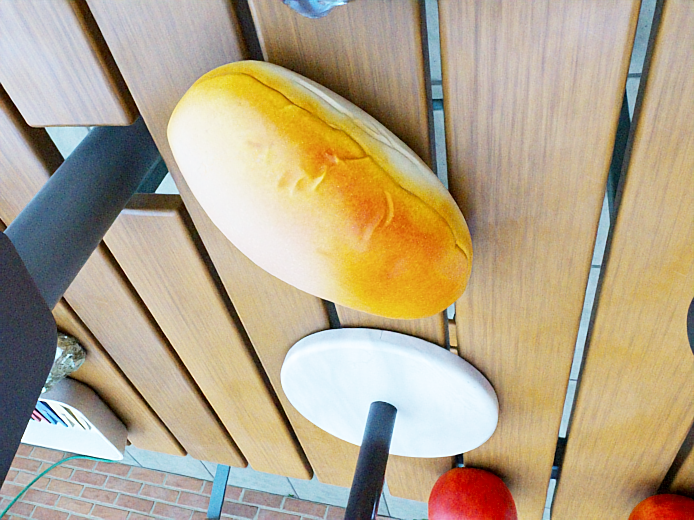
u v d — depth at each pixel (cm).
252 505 292.2
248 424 52.5
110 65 27.1
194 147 23.0
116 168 30.5
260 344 41.5
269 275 35.1
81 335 47.9
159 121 28.2
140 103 27.7
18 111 31.2
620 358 32.4
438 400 37.9
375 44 22.4
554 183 25.0
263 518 286.5
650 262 26.8
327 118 22.0
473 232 28.3
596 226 26.2
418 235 23.4
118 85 27.8
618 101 21.7
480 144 24.5
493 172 25.4
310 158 21.6
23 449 341.5
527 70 21.6
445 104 23.7
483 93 22.8
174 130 23.7
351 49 22.8
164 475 312.7
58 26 25.6
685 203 24.1
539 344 33.3
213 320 40.7
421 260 23.9
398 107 24.2
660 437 37.1
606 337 31.4
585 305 136.1
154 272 38.2
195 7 23.2
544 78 21.7
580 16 19.8
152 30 24.5
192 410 53.5
